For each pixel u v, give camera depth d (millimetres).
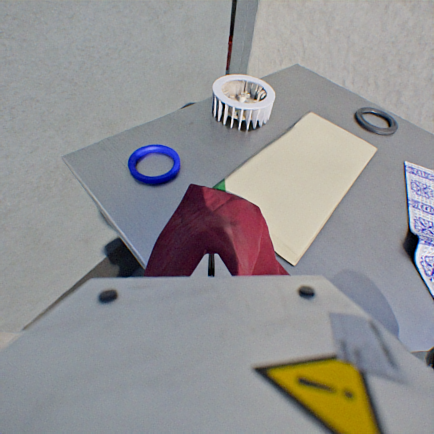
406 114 510
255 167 340
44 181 486
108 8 409
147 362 50
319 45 562
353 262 276
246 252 233
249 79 423
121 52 471
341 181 347
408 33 440
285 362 51
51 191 512
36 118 411
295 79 539
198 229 222
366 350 55
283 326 64
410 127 474
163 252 240
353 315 69
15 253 522
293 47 610
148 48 516
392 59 477
